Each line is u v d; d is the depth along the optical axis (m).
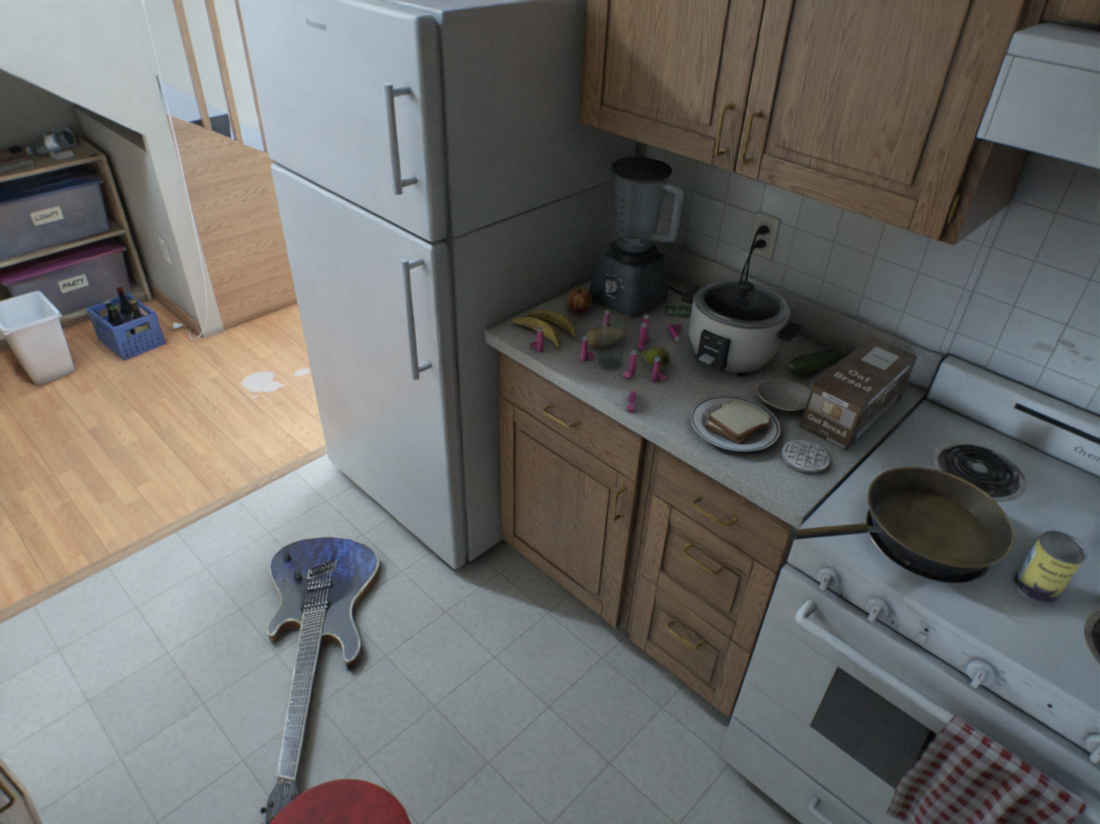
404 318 1.971
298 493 2.751
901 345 1.825
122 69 2.807
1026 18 1.149
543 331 1.945
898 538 1.405
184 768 1.931
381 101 1.639
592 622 2.346
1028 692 1.224
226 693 2.105
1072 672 1.203
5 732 1.984
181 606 2.334
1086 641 1.251
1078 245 1.485
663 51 1.605
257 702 2.087
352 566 2.432
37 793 1.862
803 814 1.785
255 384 3.275
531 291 2.076
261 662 2.188
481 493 2.344
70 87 2.711
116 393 3.189
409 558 2.525
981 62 1.200
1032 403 1.623
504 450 2.214
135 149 3.124
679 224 2.161
